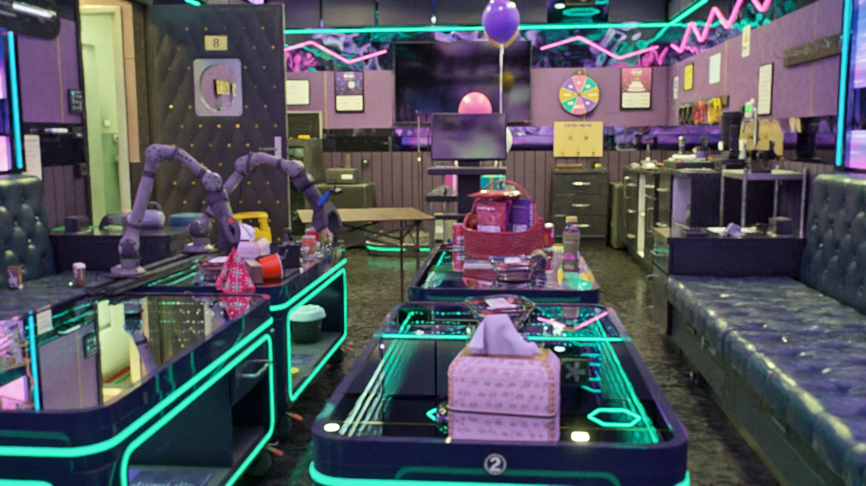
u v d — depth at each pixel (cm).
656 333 469.9
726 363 313.1
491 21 527.1
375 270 698.9
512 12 526.8
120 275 294.4
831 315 326.2
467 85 857.6
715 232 432.0
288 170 346.8
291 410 341.2
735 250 411.0
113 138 888.3
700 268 413.7
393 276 668.2
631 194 737.4
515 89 853.7
